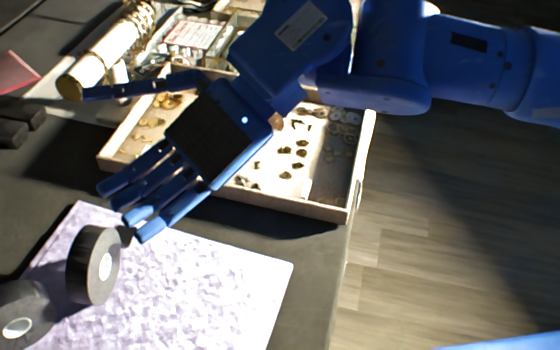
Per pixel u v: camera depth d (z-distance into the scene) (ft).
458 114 7.282
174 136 1.477
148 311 1.623
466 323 4.789
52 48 2.805
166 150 1.515
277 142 2.265
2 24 3.000
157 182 1.480
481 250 5.462
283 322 1.638
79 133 2.271
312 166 2.162
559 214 5.911
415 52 1.307
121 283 1.693
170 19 2.965
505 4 10.322
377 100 1.367
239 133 1.439
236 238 1.882
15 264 1.734
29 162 2.117
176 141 1.474
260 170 2.129
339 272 1.795
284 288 1.718
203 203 2.000
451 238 5.571
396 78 1.308
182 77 1.511
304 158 2.197
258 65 1.310
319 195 2.041
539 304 4.967
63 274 1.703
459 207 5.923
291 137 2.295
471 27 1.318
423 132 6.926
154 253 1.795
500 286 5.119
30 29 2.963
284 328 1.622
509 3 10.382
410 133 6.894
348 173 2.142
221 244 1.841
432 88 1.364
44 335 1.516
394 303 4.932
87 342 1.526
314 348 1.575
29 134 2.250
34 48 2.801
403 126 6.998
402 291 5.038
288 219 1.962
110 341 1.535
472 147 6.749
